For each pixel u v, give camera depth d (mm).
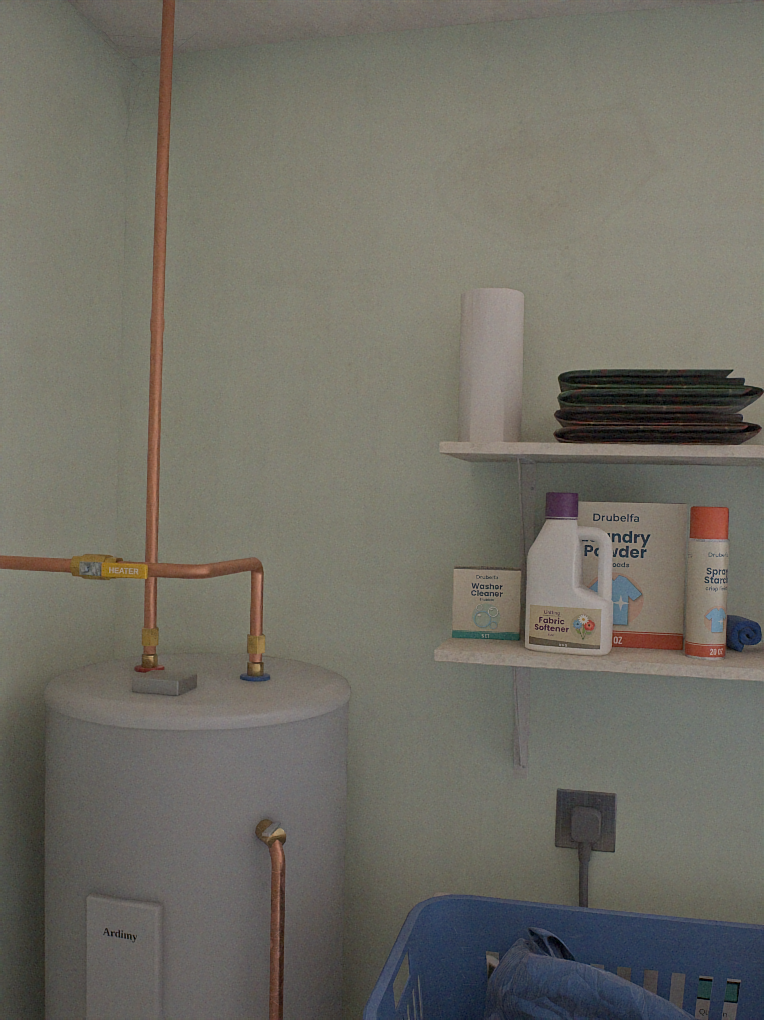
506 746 1774
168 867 1334
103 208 1877
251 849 1366
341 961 1569
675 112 1695
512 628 1618
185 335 1930
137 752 1336
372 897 1838
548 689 1755
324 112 1857
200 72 1922
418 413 1813
